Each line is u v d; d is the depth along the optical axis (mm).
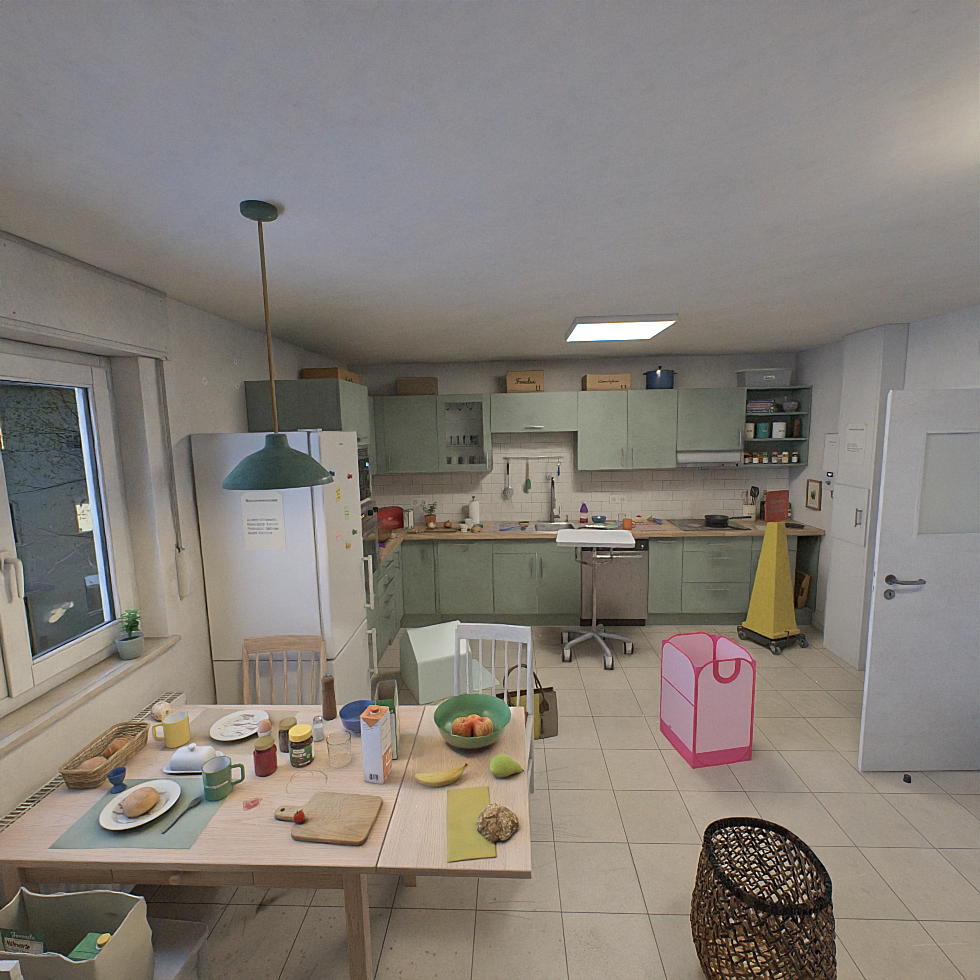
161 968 1326
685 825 2330
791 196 1444
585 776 2671
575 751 2877
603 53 872
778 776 2638
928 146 1194
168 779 1620
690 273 2165
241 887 2063
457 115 1036
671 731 2916
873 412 3524
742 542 4426
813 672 3719
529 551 4523
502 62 888
